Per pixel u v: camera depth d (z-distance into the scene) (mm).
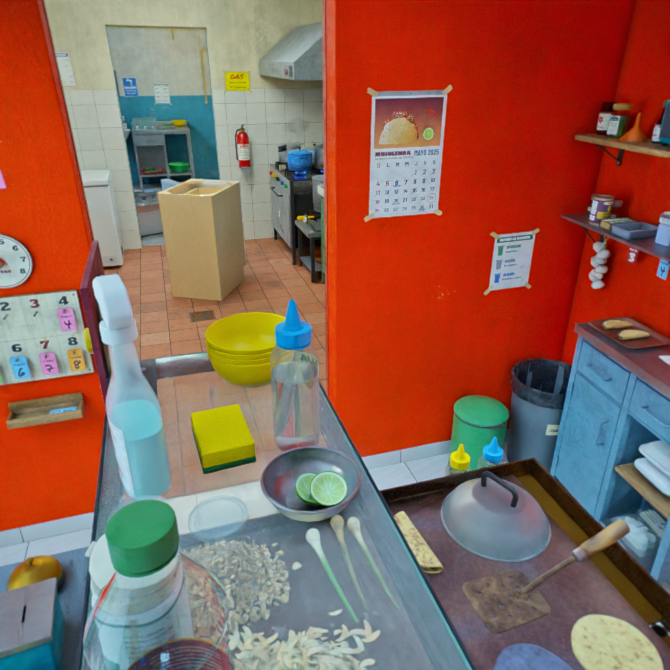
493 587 1015
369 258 2333
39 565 961
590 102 2334
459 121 2201
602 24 2211
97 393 2229
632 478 2163
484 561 1069
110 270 5470
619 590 1032
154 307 4661
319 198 5023
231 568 979
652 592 1002
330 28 1980
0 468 2242
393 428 2757
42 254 1959
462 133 2225
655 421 1941
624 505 2375
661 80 2125
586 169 2463
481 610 974
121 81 8532
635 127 2134
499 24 2093
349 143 2109
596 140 2235
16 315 2002
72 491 2379
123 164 5708
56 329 2063
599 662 895
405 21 1991
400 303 2469
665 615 982
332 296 2406
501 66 2160
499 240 2483
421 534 1128
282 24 5611
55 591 868
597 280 2483
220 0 5377
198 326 4328
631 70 2261
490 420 2555
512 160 2339
